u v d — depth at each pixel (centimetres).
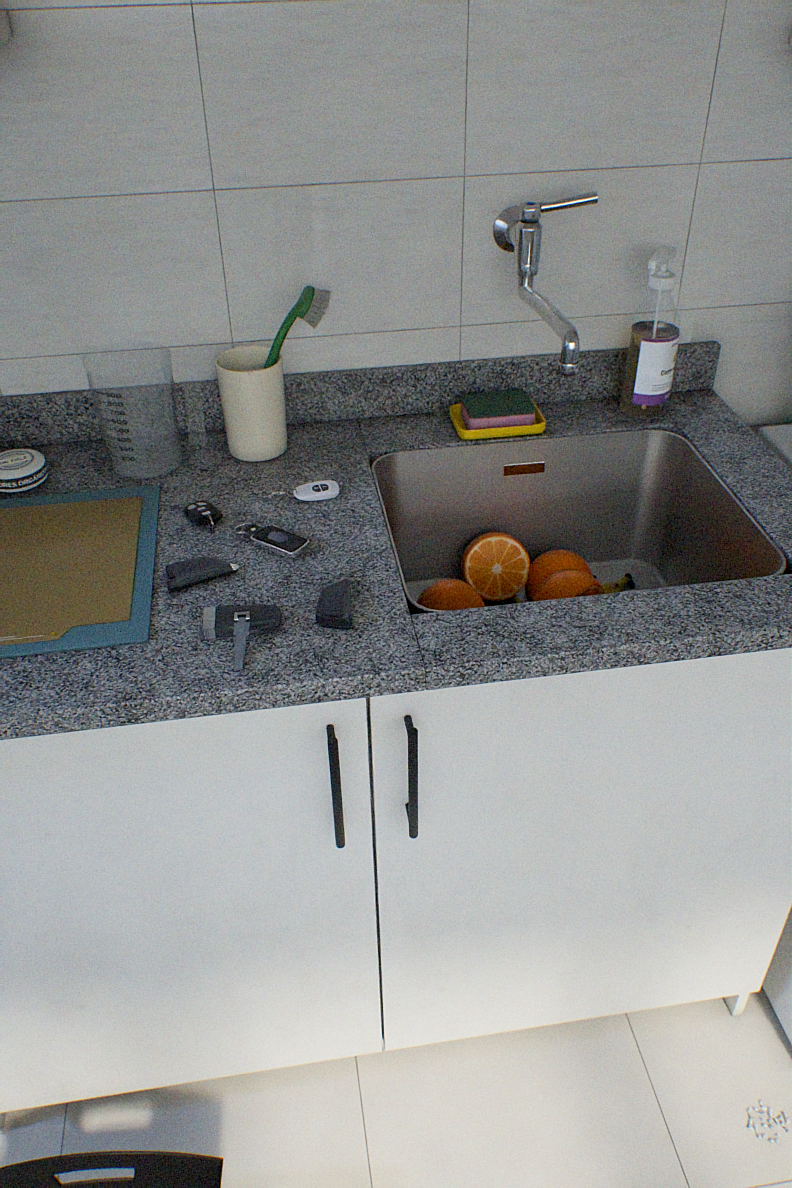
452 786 112.5
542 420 137.1
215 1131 146.4
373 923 126.0
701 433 136.1
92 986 124.6
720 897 134.9
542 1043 156.7
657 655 100.9
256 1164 142.6
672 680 107.8
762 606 104.4
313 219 125.6
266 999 132.5
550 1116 147.5
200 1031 134.6
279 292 130.5
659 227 133.4
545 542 145.6
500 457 136.5
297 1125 147.0
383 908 124.4
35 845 107.6
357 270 130.4
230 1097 150.5
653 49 119.9
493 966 136.4
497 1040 157.2
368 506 121.8
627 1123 146.6
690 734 113.6
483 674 98.6
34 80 111.6
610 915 133.4
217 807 108.5
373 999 136.6
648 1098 149.5
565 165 126.5
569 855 123.8
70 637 101.1
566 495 141.6
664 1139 144.7
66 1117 148.4
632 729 111.5
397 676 97.0
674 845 126.1
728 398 151.3
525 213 121.1
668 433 137.4
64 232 121.9
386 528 117.7
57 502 122.8
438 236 129.4
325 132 119.7
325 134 119.8
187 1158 124.0
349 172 122.9
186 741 101.8
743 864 131.1
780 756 118.6
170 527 118.5
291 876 117.7
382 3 112.5
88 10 108.5
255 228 125.2
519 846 121.1
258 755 104.7
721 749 116.1
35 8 107.6
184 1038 135.0
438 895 124.6
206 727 101.1
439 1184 140.1
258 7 110.8
